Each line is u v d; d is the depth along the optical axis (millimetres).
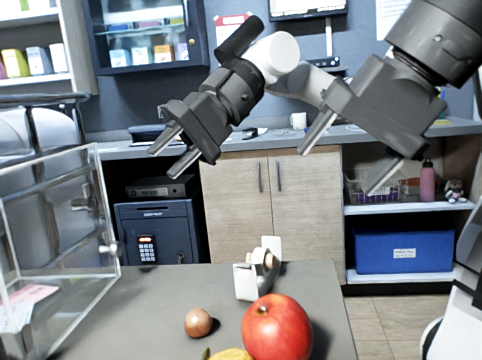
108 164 2281
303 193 1946
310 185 1932
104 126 2485
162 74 2364
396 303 2018
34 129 1002
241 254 2064
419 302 2008
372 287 2098
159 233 2148
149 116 2437
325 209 1954
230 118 637
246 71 616
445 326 761
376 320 1893
